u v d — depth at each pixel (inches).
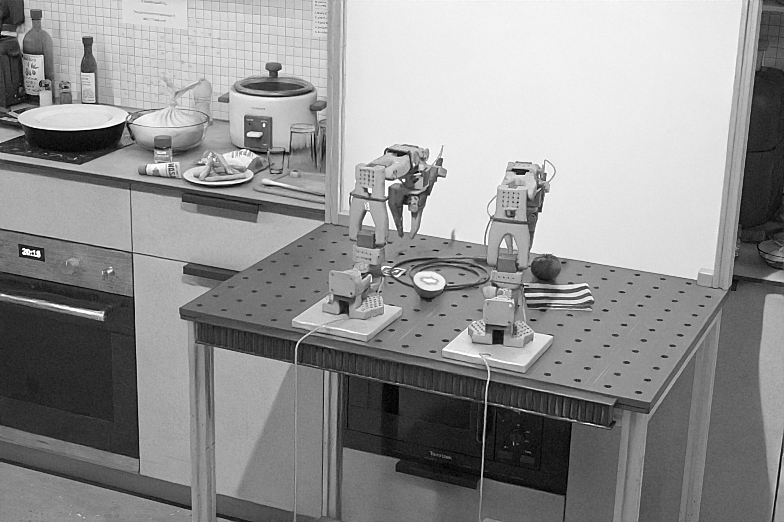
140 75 159.14
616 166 109.69
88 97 159.14
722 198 105.76
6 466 154.98
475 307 102.79
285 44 150.83
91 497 149.07
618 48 106.97
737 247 116.11
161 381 140.62
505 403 91.12
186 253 134.99
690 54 104.86
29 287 143.91
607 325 100.18
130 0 156.75
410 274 108.52
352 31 115.64
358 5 114.76
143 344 140.19
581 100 109.33
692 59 104.91
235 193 130.41
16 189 140.95
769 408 116.33
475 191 115.21
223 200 130.35
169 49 156.66
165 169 134.17
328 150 118.35
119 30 158.55
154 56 157.69
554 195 112.48
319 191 130.64
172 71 157.33
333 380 124.04
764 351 115.11
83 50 161.26
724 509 120.51
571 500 126.13
